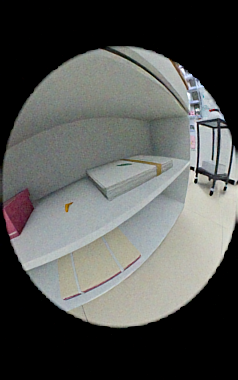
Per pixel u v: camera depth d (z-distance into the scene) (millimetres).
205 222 431
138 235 446
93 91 159
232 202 401
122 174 249
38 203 256
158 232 429
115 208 182
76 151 376
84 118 339
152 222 504
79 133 359
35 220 160
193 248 332
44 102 107
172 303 154
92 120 377
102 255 330
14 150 169
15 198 119
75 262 290
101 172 308
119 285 289
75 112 245
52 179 331
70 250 112
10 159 162
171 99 209
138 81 139
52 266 271
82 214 177
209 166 667
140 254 315
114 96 211
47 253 87
